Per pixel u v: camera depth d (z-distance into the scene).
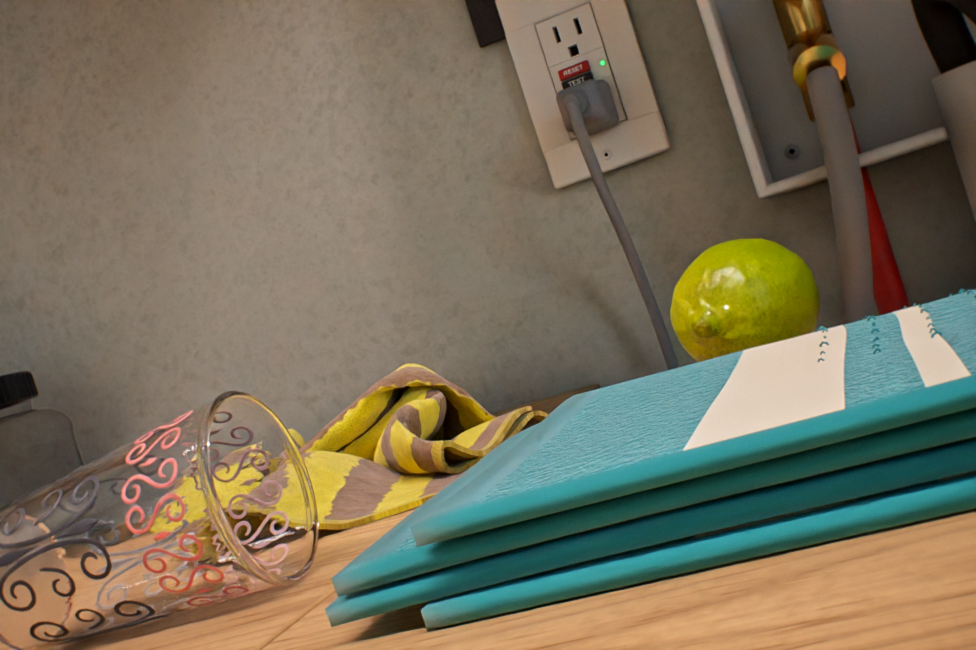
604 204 0.588
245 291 0.715
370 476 0.459
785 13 0.559
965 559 0.178
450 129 0.661
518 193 0.652
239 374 0.724
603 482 0.219
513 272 0.658
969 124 0.526
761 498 0.214
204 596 0.330
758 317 0.436
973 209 0.545
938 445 0.209
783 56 0.592
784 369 0.294
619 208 0.635
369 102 0.675
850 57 0.582
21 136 0.755
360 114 0.677
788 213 0.606
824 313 0.606
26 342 0.773
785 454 0.208
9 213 0.766
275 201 0.702
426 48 0.660
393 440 0.456
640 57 0.614
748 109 0.586
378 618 0.262
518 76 0.636
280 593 0.329
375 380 0.694
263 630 0.288
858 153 0.559
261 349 0.717
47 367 0.770
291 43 0.686
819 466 0.210
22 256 0.766
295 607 0.303
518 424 0.475
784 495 0.212
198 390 0.735
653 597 0.210
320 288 0.699
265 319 0.713
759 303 0.436
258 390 0.721
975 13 0.481
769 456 0.209
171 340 0.737
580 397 0.357
